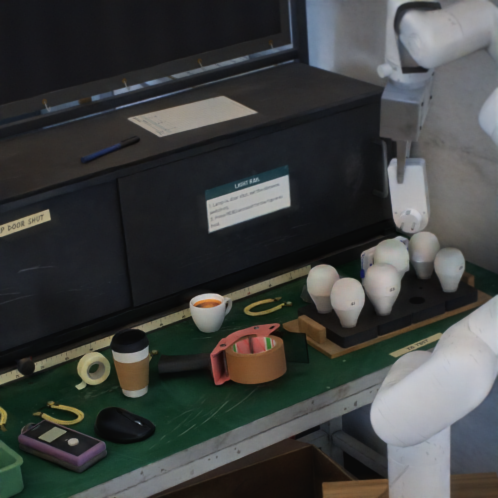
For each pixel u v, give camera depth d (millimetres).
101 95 3900
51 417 2250
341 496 2246
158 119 2591
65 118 2602
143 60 2659
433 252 2500
